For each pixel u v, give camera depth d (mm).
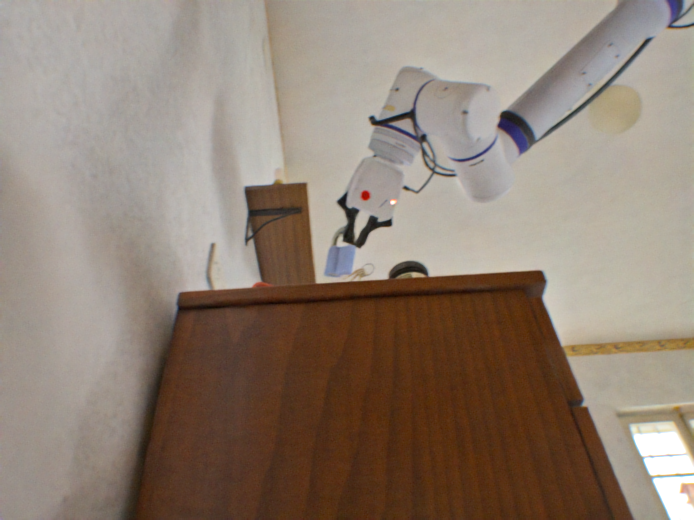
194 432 564
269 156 2018
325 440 553
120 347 530
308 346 635
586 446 540
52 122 424
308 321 661
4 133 360
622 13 1127
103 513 471
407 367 610
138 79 629
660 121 2735
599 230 3198
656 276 3477
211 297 683
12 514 344
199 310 680
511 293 680
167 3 770
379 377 602
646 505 3120
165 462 543
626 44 1124
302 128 2674
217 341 645
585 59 1109
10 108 368
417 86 1069
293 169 2828
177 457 546
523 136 1095
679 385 3649
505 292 681
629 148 2833
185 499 517
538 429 552
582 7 2349
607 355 3836
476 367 606
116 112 556
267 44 2203
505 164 1097
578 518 491
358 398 585
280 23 2338
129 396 545
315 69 2479
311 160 2797
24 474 359
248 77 1573
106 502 478
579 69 1106
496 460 531
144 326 599
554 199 3032
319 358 623
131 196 584
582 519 490
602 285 3511
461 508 501
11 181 364
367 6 2308
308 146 2742
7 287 353
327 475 527
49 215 411
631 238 3251
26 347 370
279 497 514
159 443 557
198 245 864
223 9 1224
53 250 414
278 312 673
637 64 2531
